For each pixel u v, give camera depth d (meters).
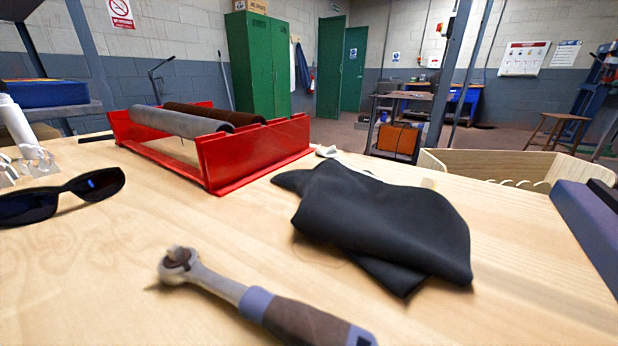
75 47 1.950
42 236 0.249
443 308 0.178
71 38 1.917
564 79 3.998
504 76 4.446
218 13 2.933
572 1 3.653
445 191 0.356
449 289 0.193
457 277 0.189
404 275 0.189
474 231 0.266
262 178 0.393
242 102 3.376
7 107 0.419
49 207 0.277
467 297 0.186
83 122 2.114
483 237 0.256
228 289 0.175
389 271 0.193
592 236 0.228
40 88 0.698
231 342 0.154
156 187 0.359
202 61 2.914
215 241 0.246
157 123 0.454
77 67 1.991
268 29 3.124
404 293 0.187
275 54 3.352
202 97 3.036
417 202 0.280
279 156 0.459
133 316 0.169
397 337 0.158
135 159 0.472
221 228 0.266
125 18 2.175
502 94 4.555
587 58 3.765
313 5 4.477
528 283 0.199
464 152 1.263
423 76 4.916
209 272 0.190
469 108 4.955
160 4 2.385
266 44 3.162
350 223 0.227
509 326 0.165
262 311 0.157
